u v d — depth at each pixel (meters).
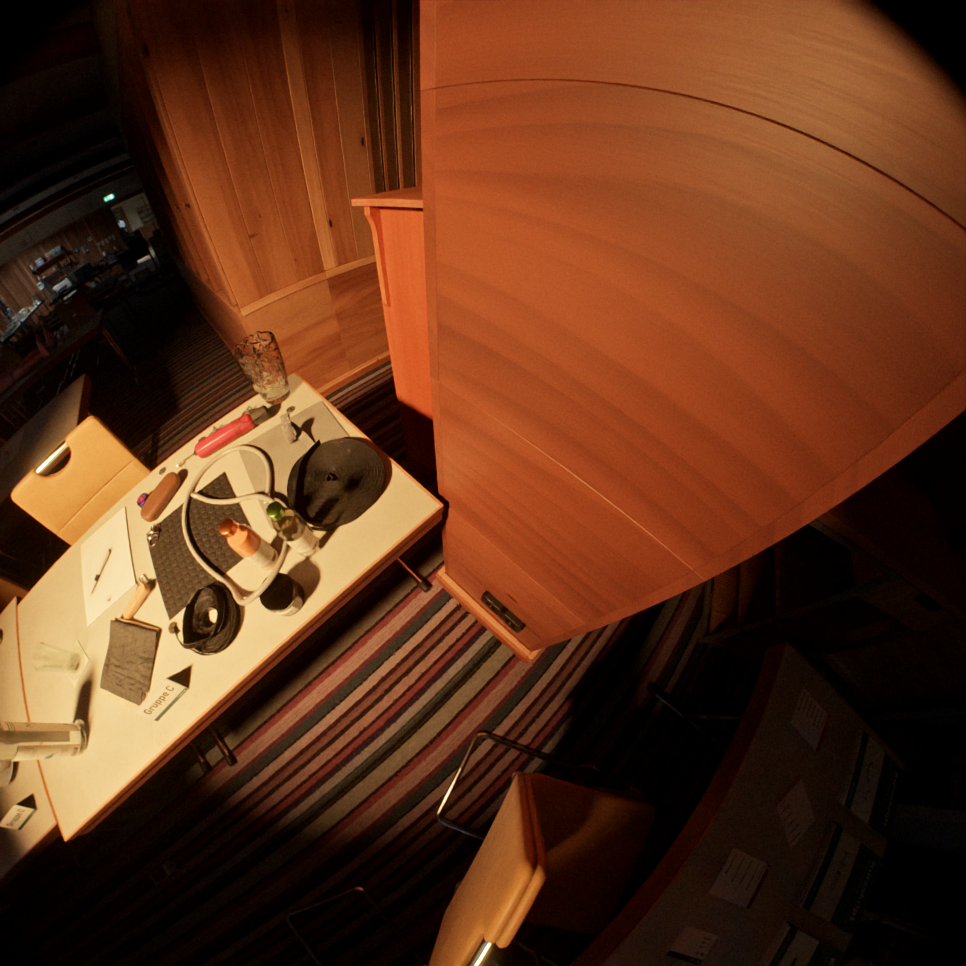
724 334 0.158
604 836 0.530
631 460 0.290
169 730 0.395
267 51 0.402
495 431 0.424
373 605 1.281
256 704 1.016
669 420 0.233
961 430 0.596
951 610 0.332
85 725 0.345
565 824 0.554
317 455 0.721
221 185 0.711
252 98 0.521
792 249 0.095
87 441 0.555
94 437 0.569
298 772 0.901
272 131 0.672
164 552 0.584
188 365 2.195
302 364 1.649
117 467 0.663
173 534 0.610
